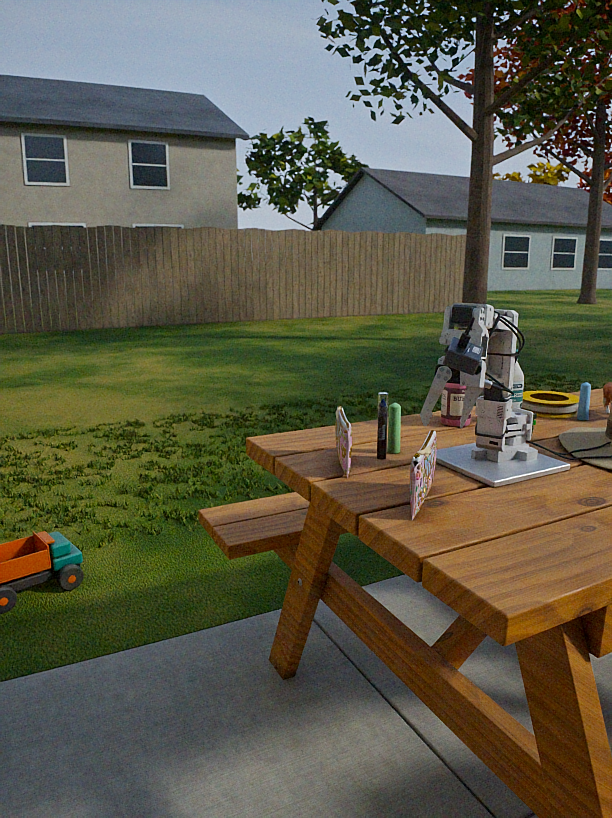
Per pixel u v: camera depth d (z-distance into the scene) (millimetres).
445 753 1344
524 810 1189
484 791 1238
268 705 1503
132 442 3788
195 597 2007
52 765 1303
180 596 2013
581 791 707
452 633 1101
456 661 1092
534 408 1391
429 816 1181
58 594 2017
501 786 1250
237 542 1432
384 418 1063
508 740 875
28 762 1309
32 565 1955
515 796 1223
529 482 962
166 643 1755
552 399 1488
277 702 1514
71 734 1397
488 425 1002
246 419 4312
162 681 1590
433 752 1357
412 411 4508
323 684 1581
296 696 1536
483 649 1720
